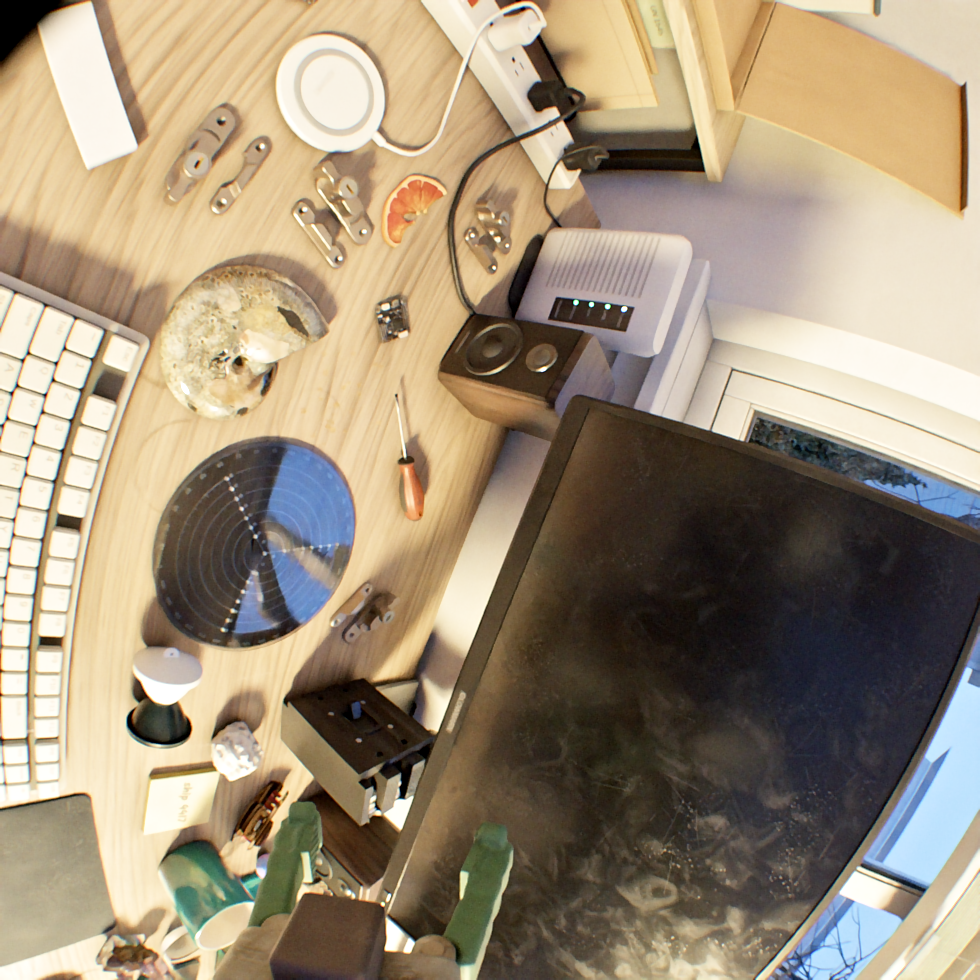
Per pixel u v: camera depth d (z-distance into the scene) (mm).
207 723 343
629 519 301
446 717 343
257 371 279
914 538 221
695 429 288
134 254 181
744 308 501
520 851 303
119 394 198
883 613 225
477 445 554
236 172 207
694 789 259
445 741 341
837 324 445
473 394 439
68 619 204
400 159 300
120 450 222
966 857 332
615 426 313
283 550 365
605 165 569
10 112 78
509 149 386
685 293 491
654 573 289
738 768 249
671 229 551
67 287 155
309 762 399
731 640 263
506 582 334
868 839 205
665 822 263
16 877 172
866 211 432
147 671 247
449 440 508
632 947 255
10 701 165
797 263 471
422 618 588
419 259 369
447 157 335
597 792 285
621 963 256
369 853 451
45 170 113
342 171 268
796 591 250
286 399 320
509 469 612
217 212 209
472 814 324
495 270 448
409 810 351
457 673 609
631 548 298
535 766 307
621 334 436
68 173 125
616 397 545
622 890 266
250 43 160
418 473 486
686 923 243
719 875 241
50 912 197
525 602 327
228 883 326
